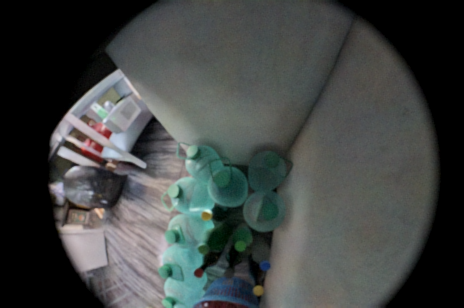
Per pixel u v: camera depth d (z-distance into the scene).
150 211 0.599
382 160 0.058
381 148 0.058
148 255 0.455
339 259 0.087
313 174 0.235
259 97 0.237
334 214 0.136
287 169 0.456
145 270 0.392
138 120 0.731
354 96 0.085
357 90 0.075
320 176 0.202
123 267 0.348
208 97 0.247
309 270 0.141
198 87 0.212
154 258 0.453
